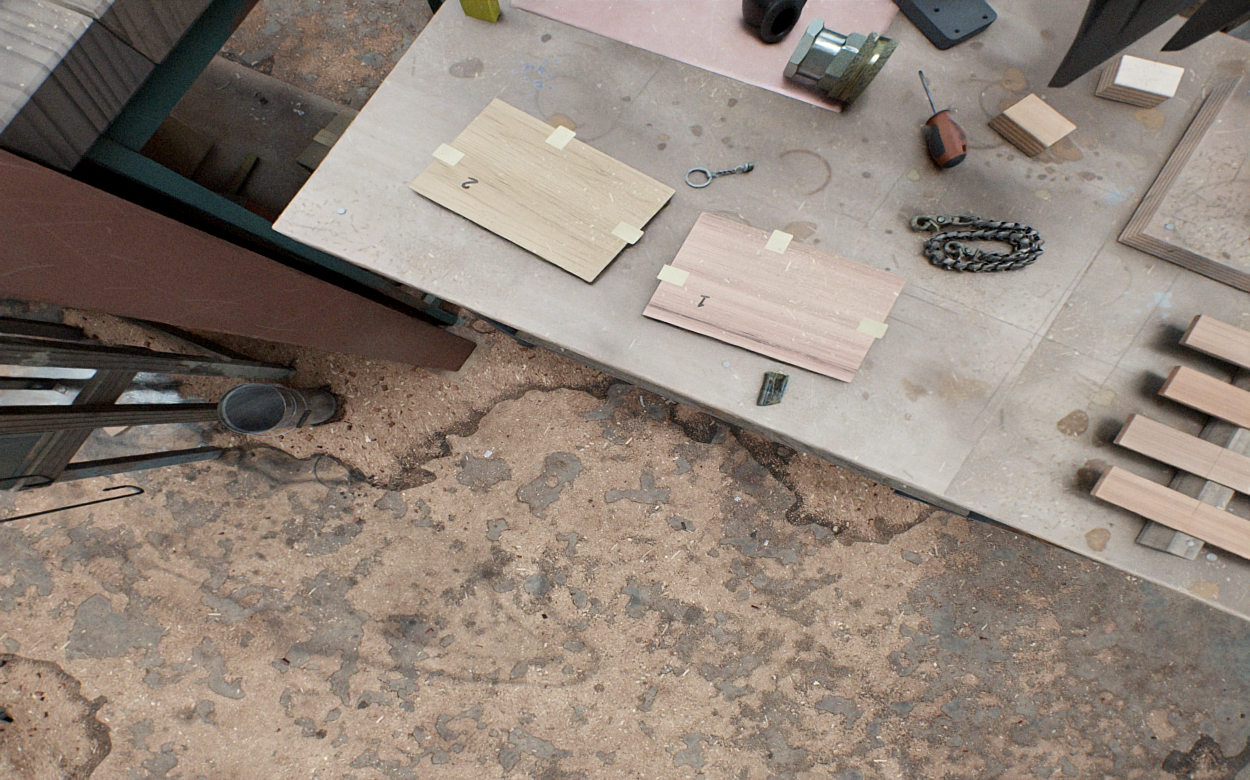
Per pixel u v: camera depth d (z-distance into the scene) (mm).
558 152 332
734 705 1088
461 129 343
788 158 344
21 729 1057
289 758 1071
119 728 1071
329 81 1175
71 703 1069
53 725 1058
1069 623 1107
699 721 1085
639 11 350
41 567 1093
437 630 1092
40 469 748
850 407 333
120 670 1080
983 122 347
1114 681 1099
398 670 1085
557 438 1123
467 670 1087
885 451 331
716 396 332
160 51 322
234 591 1093
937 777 1082
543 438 1123
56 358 633
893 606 1105
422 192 329
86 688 1076
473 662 1088
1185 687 1100
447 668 1087
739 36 349
